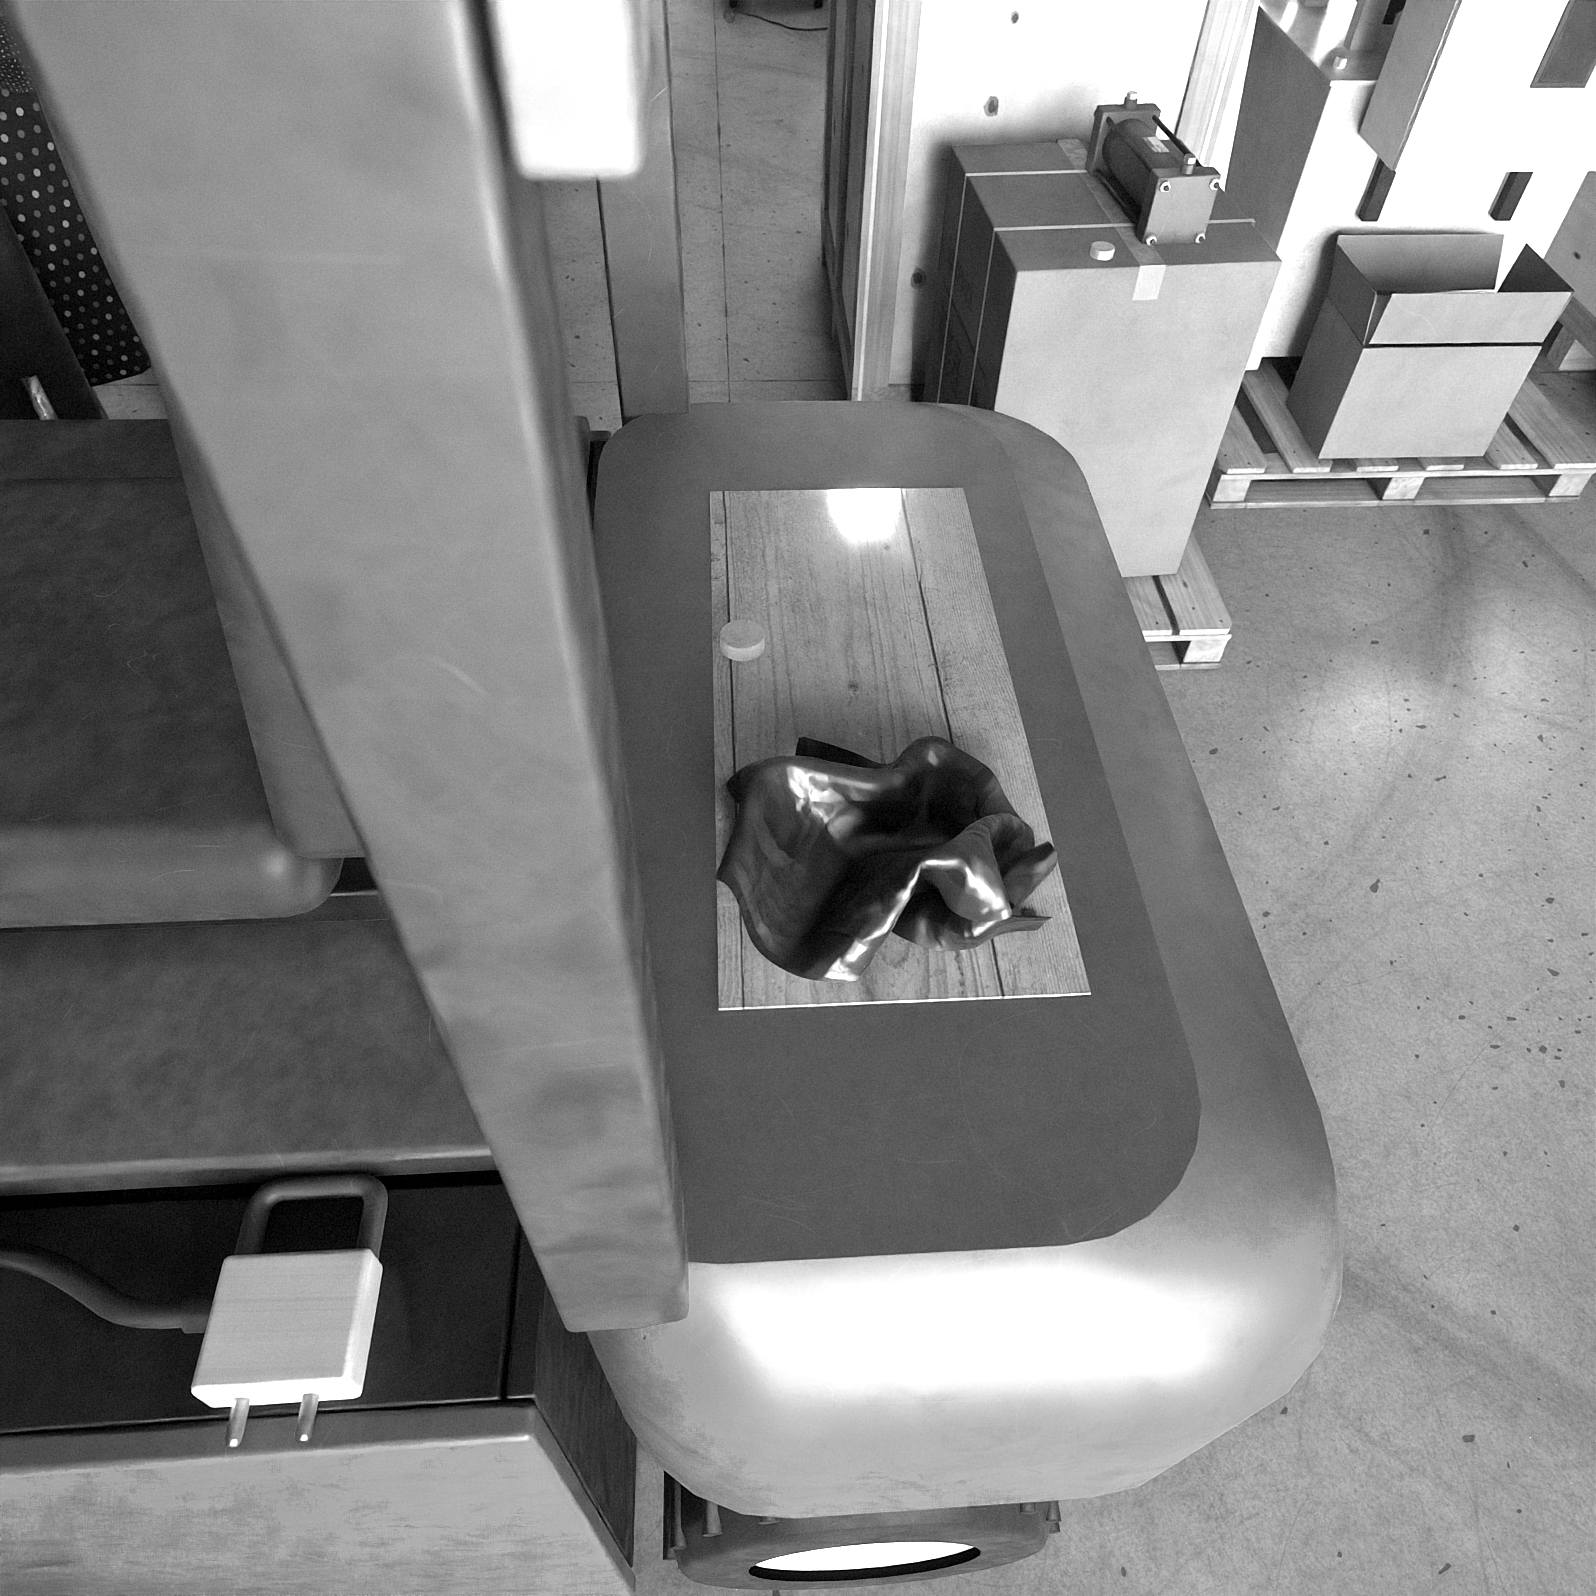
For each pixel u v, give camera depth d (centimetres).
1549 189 292.0
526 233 23.5
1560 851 234.7
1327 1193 81.9
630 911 41.5
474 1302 79.6
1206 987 89.5
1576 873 231.2
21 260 217.8
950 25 247.8
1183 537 261.1
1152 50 253.9
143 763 86.2
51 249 235.2
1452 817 239.7
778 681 107.5
